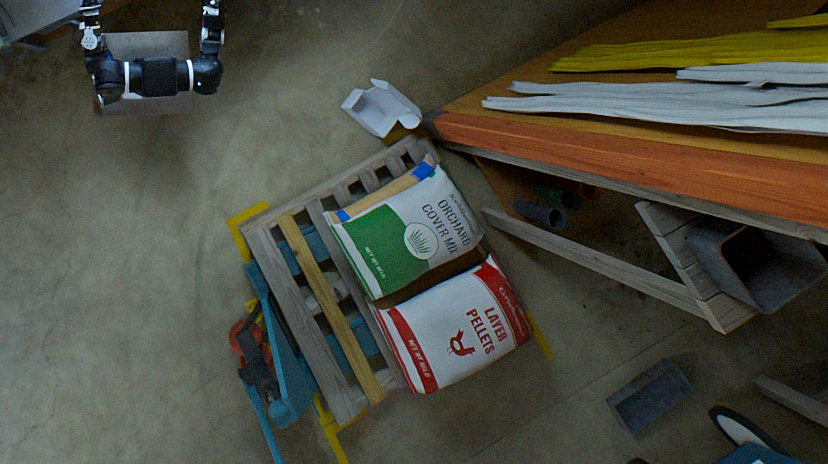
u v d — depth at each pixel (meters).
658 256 2.222
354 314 2.157
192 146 2.302
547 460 2.047
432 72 2.389
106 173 2.272
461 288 1.881
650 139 1.385
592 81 1.881
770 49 1.378
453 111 2.216
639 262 2.216
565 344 2.141
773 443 1.878
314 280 2.090
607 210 2.262
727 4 1.986
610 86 1.677
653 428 2.077
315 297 2.140
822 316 2.176
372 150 2.307
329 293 2.080
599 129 1.549
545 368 2.120
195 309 2.155
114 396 2.080
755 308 1.368
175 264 2.193
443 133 2.188
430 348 1.798
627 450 2.058
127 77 1.170
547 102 1.758
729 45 1.532
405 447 2.052
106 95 1.225
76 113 2.329
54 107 2.334
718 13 1.946
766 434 1.900
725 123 1.178
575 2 2.473
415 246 1.869
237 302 2.162
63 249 2.201
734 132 1.258
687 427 2.079
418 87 2.373
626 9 2.468
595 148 1.462
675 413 2.089
